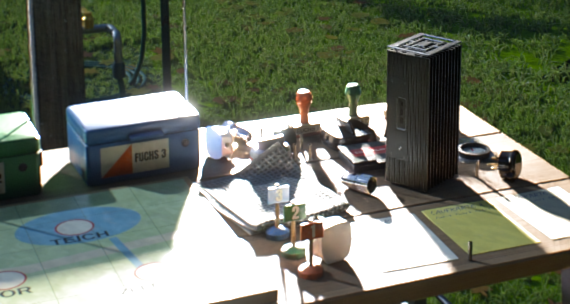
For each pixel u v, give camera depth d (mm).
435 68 1828
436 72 1839
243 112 4355
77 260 1619
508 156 1912
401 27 5410
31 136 1832
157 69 4853
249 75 4836
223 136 1965
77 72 3324
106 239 1677
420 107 1836
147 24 5428
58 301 1518
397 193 1867
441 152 1884
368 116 2120
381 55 5077
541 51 5127
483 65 4903
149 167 1909
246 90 4665
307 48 5056
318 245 1650
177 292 1541
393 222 1770
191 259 1624
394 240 1716
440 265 1650
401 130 1865
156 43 5214
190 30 5380
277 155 1909
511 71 4847
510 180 1911
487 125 2143
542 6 5724
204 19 5487
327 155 2005
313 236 1604
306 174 1931
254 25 5439
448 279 1628
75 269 1596
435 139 1864
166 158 1918
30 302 1516
